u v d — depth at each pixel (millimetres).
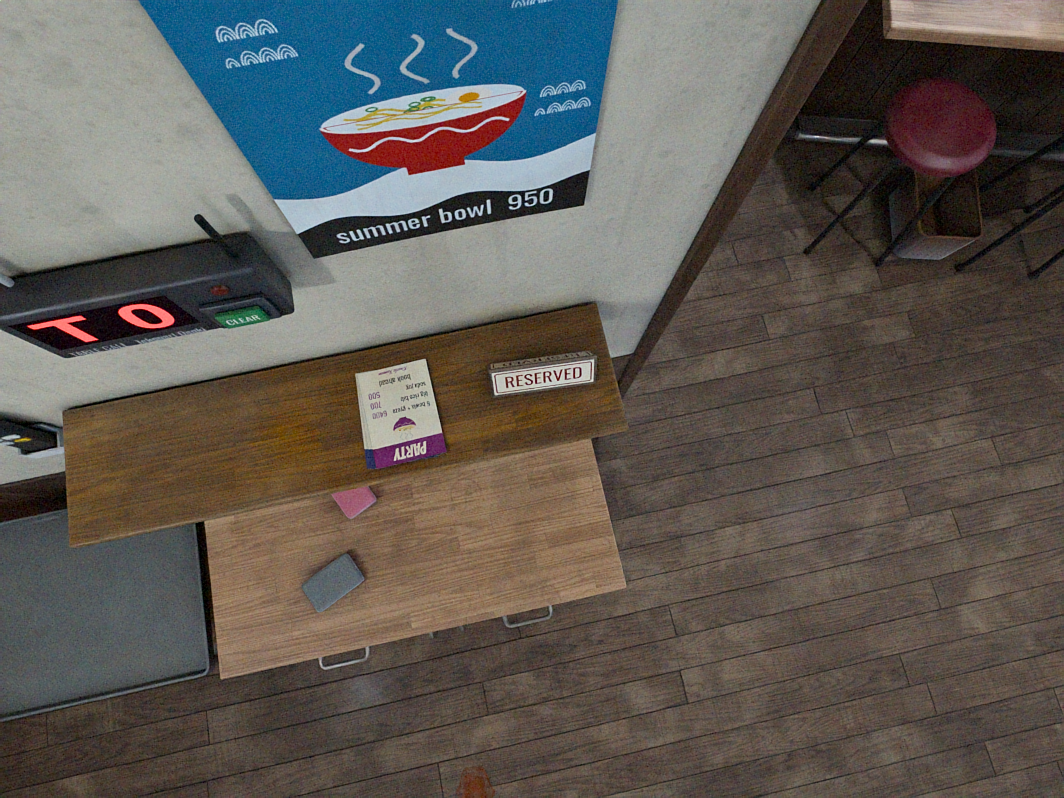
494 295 939
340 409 997
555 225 778
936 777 2038
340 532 1374
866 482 2251
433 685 2097
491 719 2074
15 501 1478
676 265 977
